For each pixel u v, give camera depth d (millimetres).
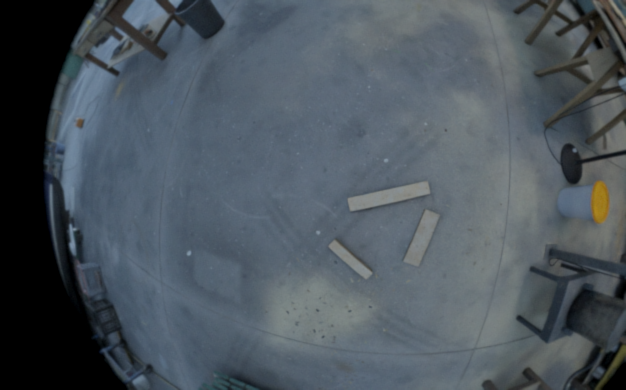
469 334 848
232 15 1136
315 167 971
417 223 938
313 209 945
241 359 809
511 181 965
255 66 1054
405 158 978
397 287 896
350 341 851
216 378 640
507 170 973
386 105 1014
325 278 901
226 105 1020
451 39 1086
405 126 1000
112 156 982
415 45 1072
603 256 881
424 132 996
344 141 988
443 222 938
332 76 1038
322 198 952
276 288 889
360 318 872
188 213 933
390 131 996
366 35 1080
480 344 835
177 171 966
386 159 977
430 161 977
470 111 1015
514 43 1104
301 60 1054
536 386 557
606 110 1060
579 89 1072
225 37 1100
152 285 853
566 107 808
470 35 1097
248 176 964
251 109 1014
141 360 686
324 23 1097
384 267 910
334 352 839
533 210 943
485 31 1109
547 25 1170
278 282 894
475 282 894
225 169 969
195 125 1005
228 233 923
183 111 1020
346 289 892
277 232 929
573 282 580
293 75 1040
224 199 947
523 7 1045
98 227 885
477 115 1013
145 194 943
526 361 788
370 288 895
